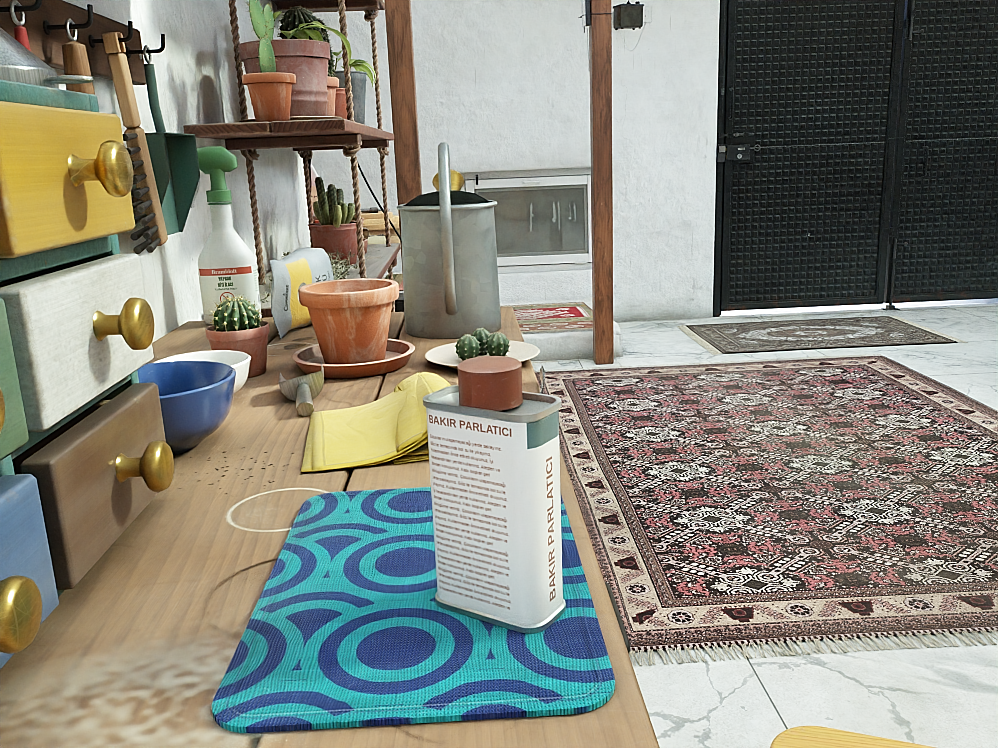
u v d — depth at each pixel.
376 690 0.378
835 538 2.282
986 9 4.933
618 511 2.507
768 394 3.606
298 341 1.132
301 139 1.527
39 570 0.420
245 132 1.338
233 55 1.684
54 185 0.455
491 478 0.407
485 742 0.347
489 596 0.425
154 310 1.198
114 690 0.392
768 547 2.247
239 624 0.443
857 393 3.568
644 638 1.854
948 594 1.981
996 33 4.967
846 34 4.941
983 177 5.169
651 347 4.570
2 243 0.411
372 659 0.401
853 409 3.360
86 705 0.382
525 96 4.930
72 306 0.469
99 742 0.357
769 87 4.991
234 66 1.688
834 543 2.254
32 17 0.849
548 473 0.408
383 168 2.243
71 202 0.473
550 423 0.404
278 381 0.845
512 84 4.911
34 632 0.360
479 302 1.111
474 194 1.145
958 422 3.158
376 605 0.450
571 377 4.004
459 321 1.105
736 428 3.193
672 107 4.973
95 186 0.505
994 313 5.071
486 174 5.090
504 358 0.421
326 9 2.073
